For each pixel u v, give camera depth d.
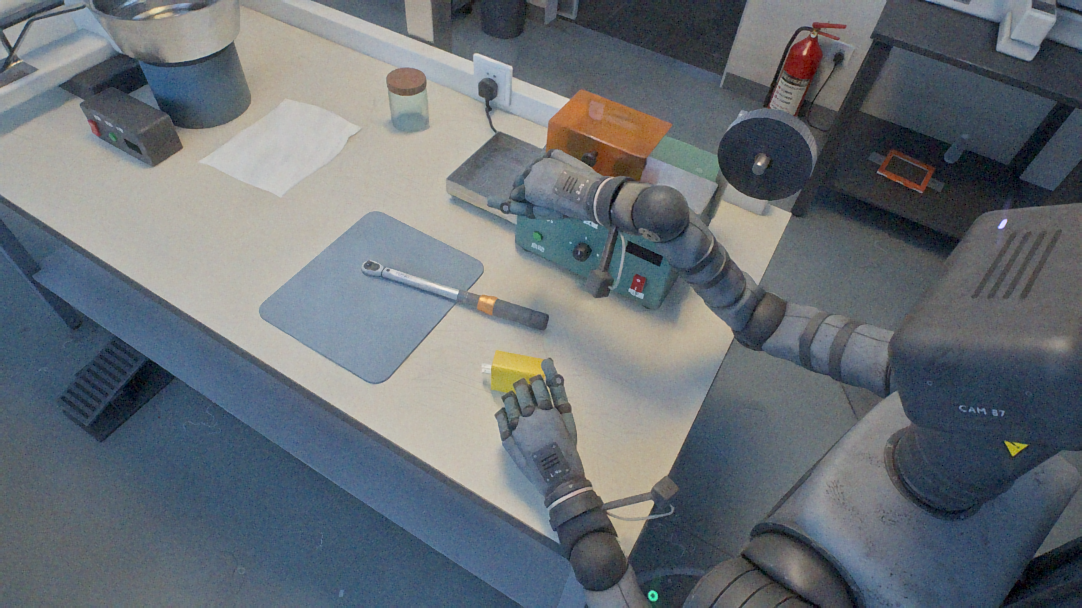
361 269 0.976
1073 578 0.404
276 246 1.000
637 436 0.832
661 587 1.245
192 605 1.355
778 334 0.796
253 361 0.883
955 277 0.382
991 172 2.319
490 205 0.807
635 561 1.488
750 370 1.864
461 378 0.869
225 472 1.551
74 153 1.108
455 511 1.293
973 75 2.301
